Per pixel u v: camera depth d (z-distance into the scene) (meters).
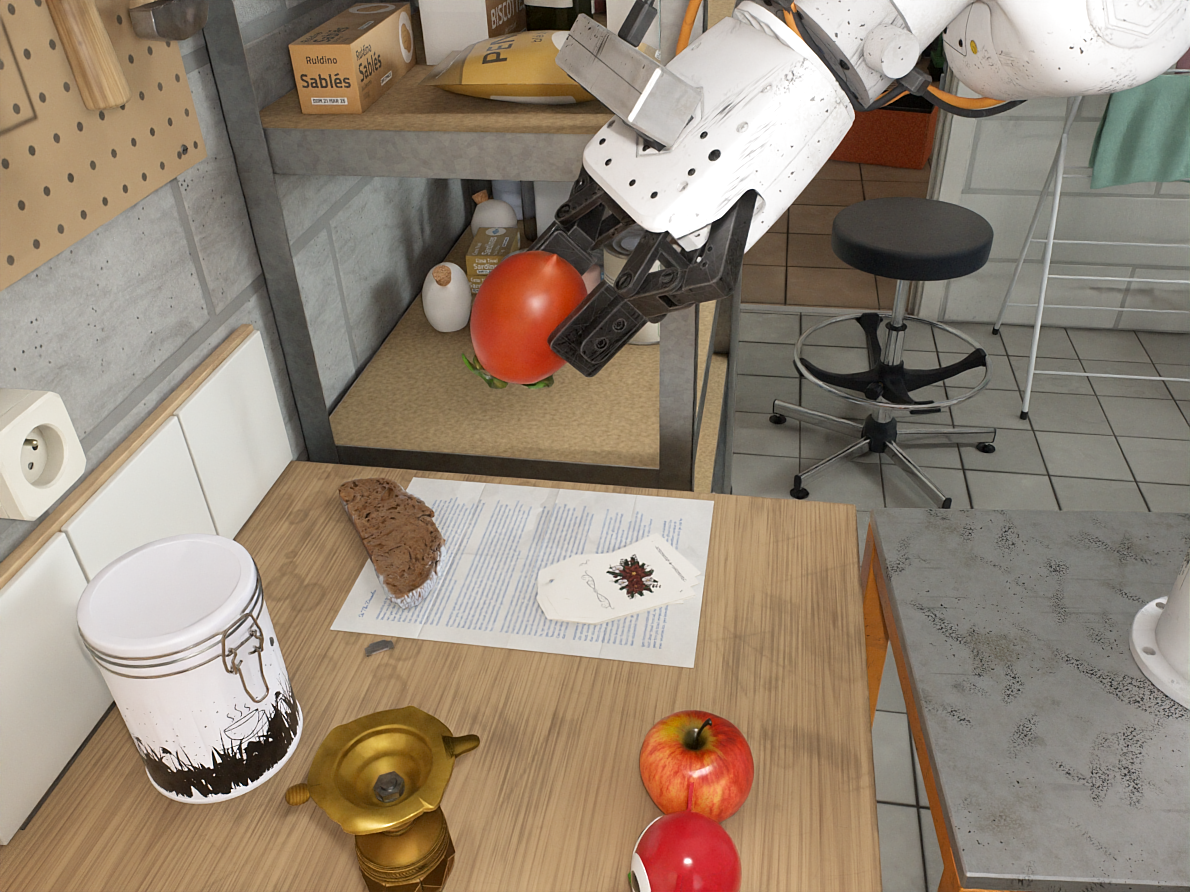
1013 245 2.878
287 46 0.970
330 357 1.117
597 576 0.828
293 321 0.965
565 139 0.817
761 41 0.430
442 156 0.844
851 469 2.426
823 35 0.419
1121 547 0.819
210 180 0.854
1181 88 2.233
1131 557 0.809
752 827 0.633
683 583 0.818
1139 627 0.730
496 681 0.742
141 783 0.676
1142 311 2.812
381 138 0.845
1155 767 0.641
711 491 1.554
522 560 0.855
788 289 3.272
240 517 0.897
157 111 0.727
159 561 0.640
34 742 0.654
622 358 1.186
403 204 1.302
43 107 0.614
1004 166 2.754
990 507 2.285
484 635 0.781
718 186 0.415
